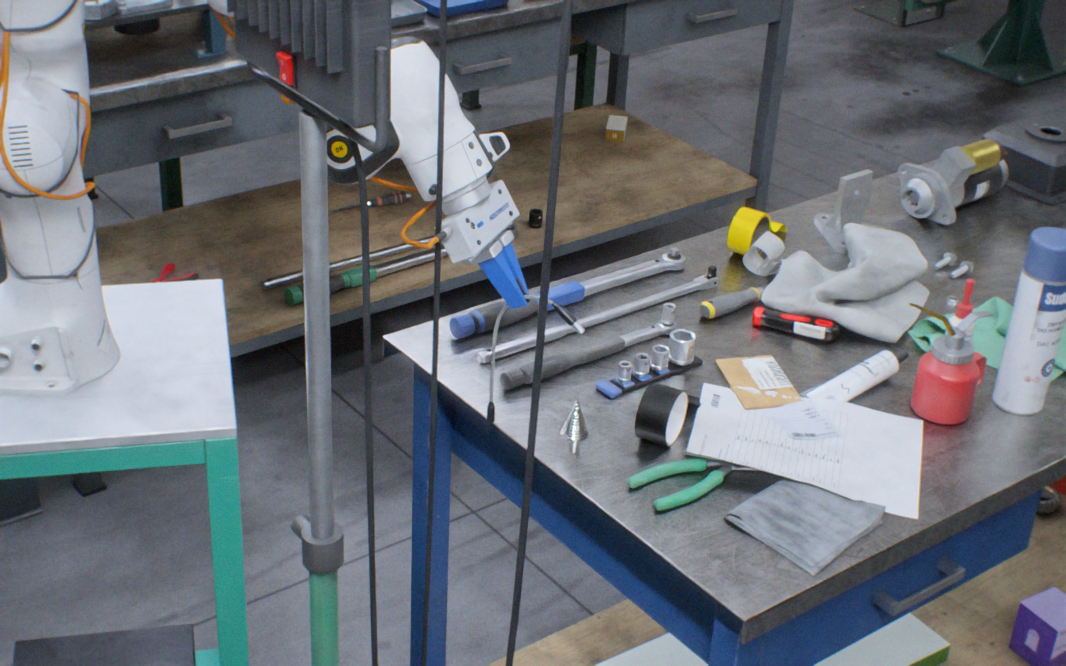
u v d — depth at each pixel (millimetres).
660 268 2298
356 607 2924
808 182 4685
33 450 1901
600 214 3830
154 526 3105
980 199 2594
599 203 3884
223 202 3787
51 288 1950
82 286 1972
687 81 5361
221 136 3011
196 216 3715
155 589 2941
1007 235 2480
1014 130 2676
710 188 3992
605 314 2171
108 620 2860
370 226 3713
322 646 1772
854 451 1930
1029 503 2008
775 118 3985
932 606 2696
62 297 1961
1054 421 2013
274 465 3303
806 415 1994
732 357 2113
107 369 2037
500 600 2962
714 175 4063
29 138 1780
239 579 2064
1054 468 1937
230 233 3647
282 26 1390
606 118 4361
